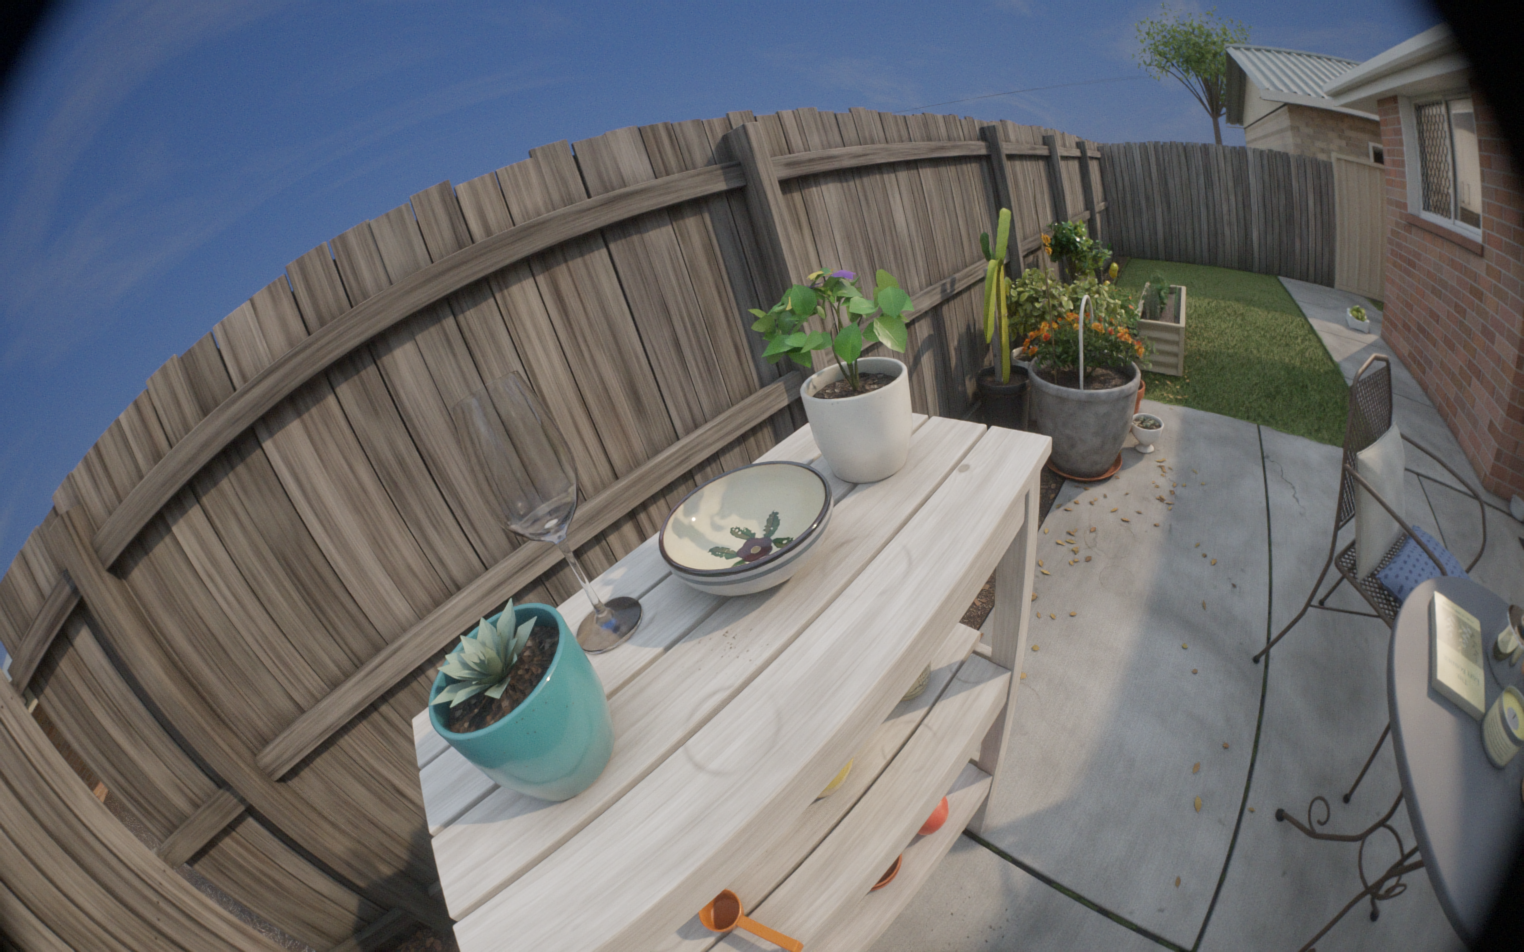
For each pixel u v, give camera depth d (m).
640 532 1.255
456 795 0.299
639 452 1.202
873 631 0.325
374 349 0.749
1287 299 2.457
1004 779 0.993
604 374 1.093
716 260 1.207
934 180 1.752
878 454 0.447
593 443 1.117
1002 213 1.748
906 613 0.327
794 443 0.607
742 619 0.379
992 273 1.681
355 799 0.843
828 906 0.421
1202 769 0.722
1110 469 1.733
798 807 0.295
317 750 0.773
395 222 0.700
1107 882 0.665
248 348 0.566
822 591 0.375
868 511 0.441
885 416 0.428
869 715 0.323
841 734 0.277
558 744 0.248
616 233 1.015
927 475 0.456
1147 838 0.687
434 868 1.011
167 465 0.457
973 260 2.076
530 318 0.948
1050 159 2.640
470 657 0.266
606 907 0.210
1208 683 0.876
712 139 1.097
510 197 0.841
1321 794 0.431
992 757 0.719
